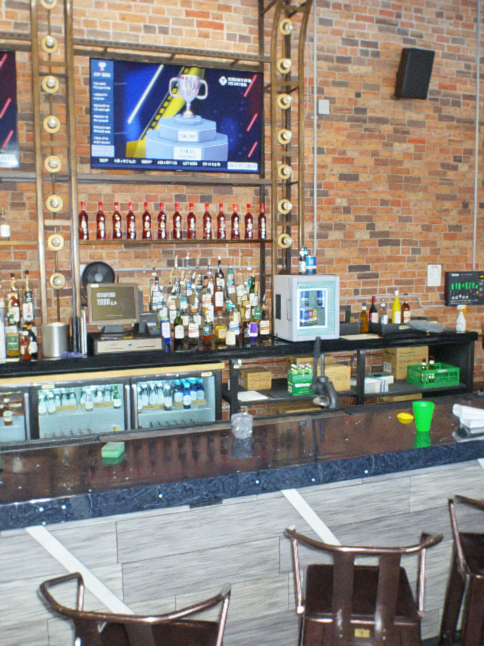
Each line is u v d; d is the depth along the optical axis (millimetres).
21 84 4664
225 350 4594
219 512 2275
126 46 4584
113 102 4553
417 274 6042
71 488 1901
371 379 5262
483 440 2357
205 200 5247
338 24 5494
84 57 4798
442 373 5390
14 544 2036
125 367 4527
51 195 4553
